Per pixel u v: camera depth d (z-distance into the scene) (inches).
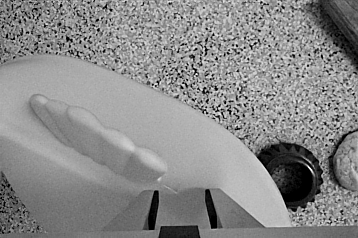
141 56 15.86
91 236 3.20
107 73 8.09
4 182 16.75
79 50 16.10
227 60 15.53
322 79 15.21
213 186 6.72
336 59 15.11
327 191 15.43
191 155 7.12
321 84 15.22
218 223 5.02
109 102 7.87
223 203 5.53
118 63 15.97
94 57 16.06
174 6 15.62
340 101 15.19
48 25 16.17
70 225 8.14
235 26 15.42
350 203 15.37
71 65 8.31
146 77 15.89
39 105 6.95
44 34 16.21
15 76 8.23
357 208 15.35
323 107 15.26
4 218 16.85
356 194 15.32
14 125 8.00
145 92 7.78
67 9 16.06
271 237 3.11
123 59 15.94
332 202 15.43
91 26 16.00
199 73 15.67
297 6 15.15
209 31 15.53
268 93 15.44
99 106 7.89
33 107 7.12
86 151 7.35
